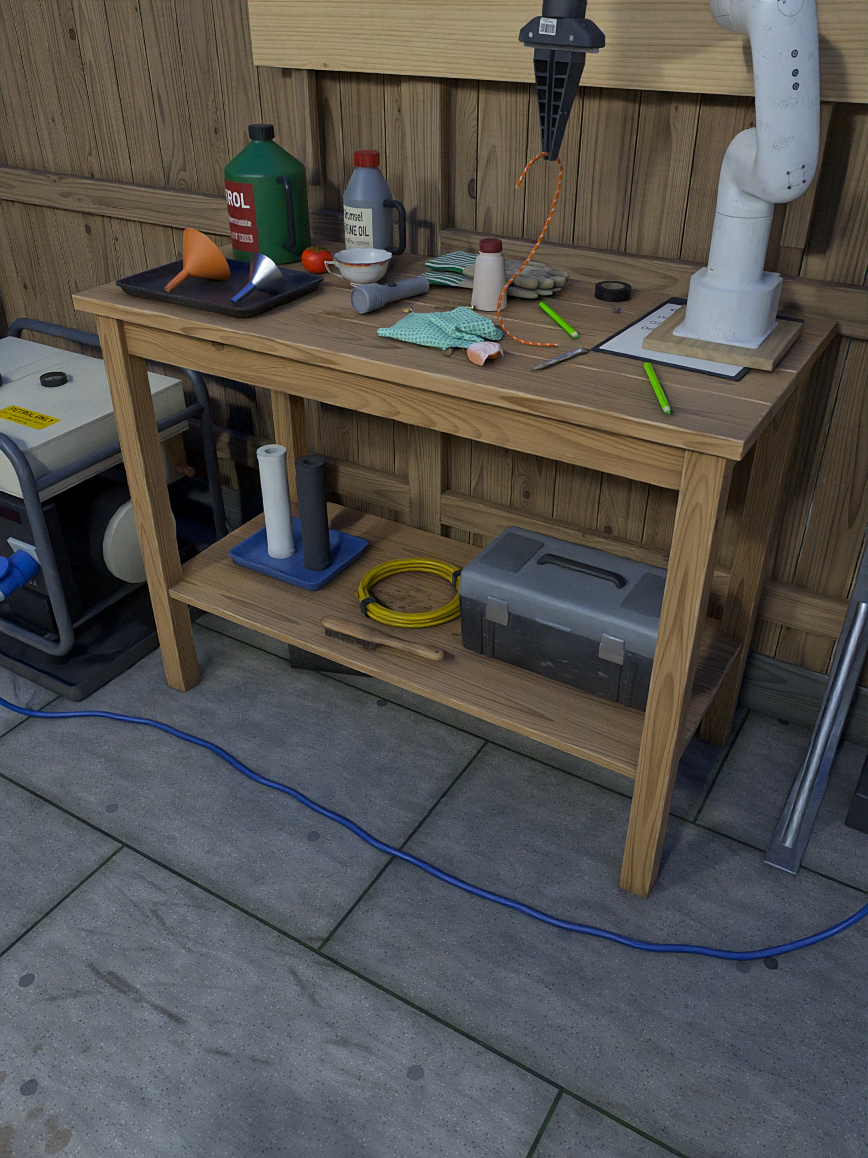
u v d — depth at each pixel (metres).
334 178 2.033
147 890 1.705
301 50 1.843
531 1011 1.509
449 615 1.907
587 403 1.276
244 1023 1.492
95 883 1.718
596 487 2.057
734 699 1.950
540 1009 1.512
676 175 1.671
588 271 1.802
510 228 1.879
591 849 1.784
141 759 1.985
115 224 2.430
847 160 1.527
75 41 2.220
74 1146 1.337
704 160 1.636
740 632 1.857
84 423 2.033
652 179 1.696
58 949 1.603
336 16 1.773
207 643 2.322
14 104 2.417
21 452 1.886
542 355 1.431
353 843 1.796
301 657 2.216
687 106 1.610
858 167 1.523
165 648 2.116
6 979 1.556
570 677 1.734
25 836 1.810
